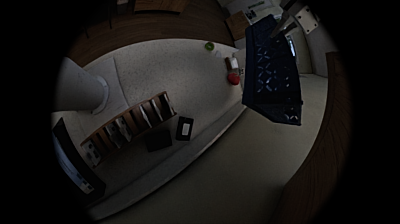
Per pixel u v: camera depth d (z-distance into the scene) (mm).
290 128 248
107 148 138
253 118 443
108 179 136
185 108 360
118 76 172
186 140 350
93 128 119
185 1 564
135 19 478
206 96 431
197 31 1277
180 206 152
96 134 110
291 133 226
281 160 170
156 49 240
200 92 404
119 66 166
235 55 560
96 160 83
